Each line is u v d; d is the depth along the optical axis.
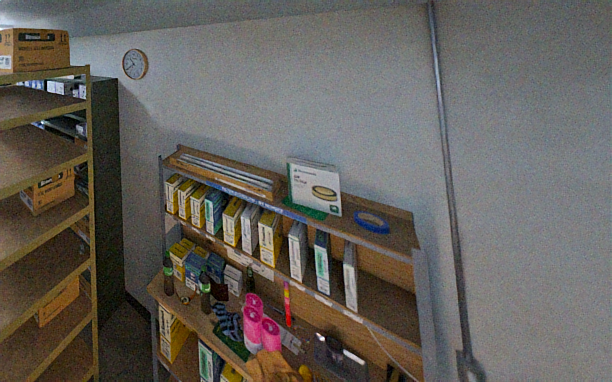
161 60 2.098
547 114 0.884
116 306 2.269
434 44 1.049
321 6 1.226
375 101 1.191
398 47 1.141
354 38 1.247
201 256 1.694
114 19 1.847
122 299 2.328
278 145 1.477
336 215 1.152
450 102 1.035
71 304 1.478
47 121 2.846
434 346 0.876
